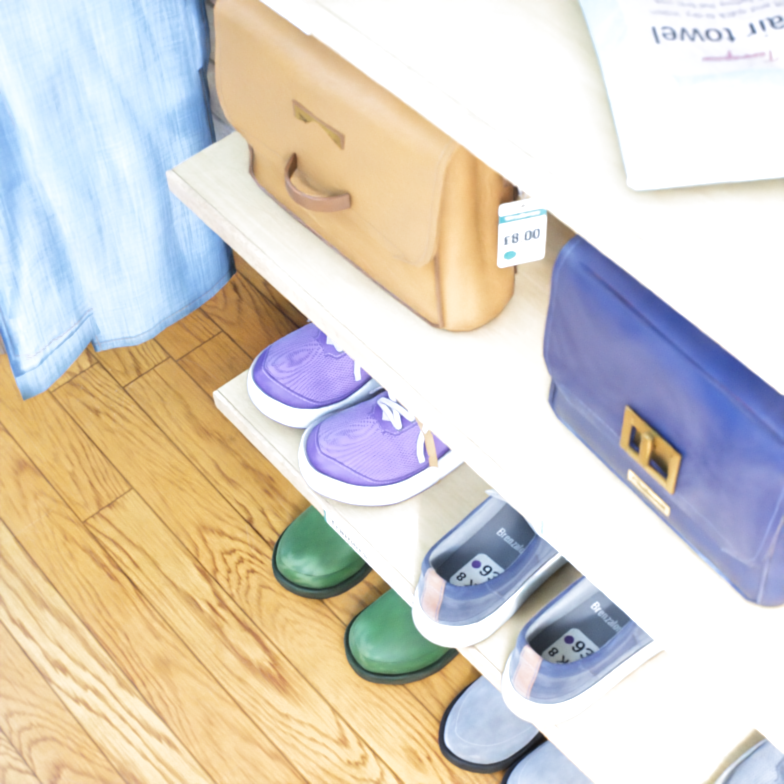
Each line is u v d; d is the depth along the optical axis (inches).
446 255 39.33
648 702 47.39
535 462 39.24
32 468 68.95
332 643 62.78
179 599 64.33
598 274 34.41
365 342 41.99
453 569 49.57
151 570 65.29
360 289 43.24
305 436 52.67
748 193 28.78
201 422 70.35
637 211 28.54
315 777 58.88
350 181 39.79
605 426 36.95
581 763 46.43
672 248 27.91
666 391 33.76
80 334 56.08
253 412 55.35
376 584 64.54
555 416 40.16
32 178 49.42
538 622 46.35
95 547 66.12
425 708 60.72
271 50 39.48
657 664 48.25
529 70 31.26
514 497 39.01
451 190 37.55
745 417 31.92
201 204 45.69
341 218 42.08
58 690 61.59
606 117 30.26
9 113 46.84
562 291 35.43
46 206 50.68
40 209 50.62
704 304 27.21
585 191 28.92
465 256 39.58
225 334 73.70
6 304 52.62
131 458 69.16
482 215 39.46
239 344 73.26
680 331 33.18
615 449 37.75
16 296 52.51
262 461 68.83
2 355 73.37
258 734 60.17
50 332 55.03
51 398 71.54
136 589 64.69
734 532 34.09
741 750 46.11
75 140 49.34
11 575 65.26
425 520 52.15
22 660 62.52
